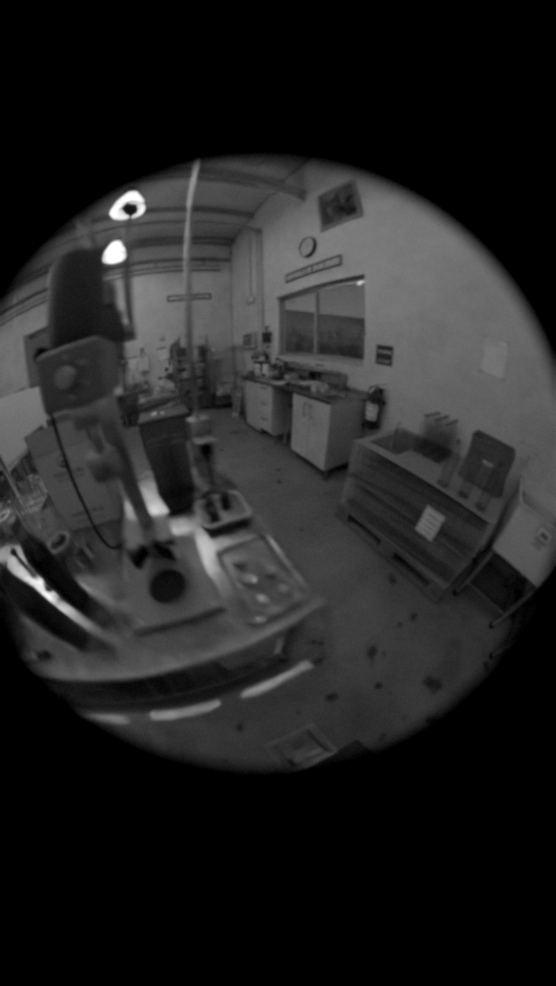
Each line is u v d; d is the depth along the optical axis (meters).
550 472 0.549
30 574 0.360
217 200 1.864
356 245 1.407
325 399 1.993
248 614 0.382
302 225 1.800
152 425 2.464
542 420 0.575
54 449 0.444
